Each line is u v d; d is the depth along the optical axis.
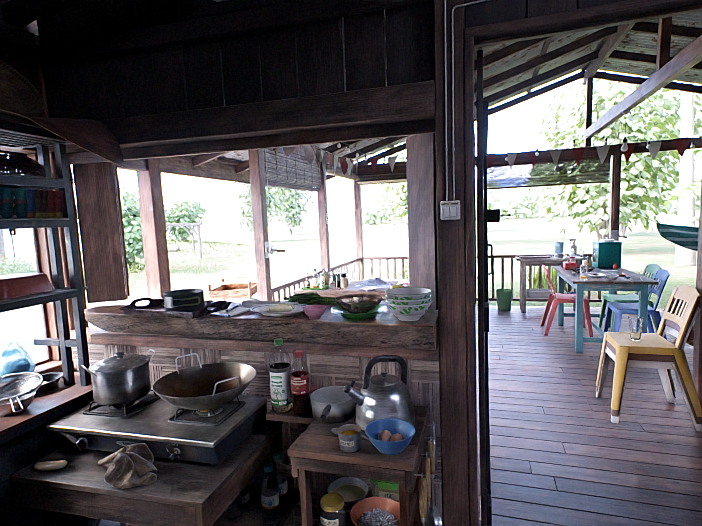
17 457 1.962
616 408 3.043
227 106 1.800
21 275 1.814
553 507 2.218
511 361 4.368
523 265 6.348
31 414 1.694
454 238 1.609
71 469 1.581
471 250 1.593
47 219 1.787
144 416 1.717
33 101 1.901
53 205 1.827
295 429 1.886
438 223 1.619
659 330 3.254
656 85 3.746
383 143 6.551
